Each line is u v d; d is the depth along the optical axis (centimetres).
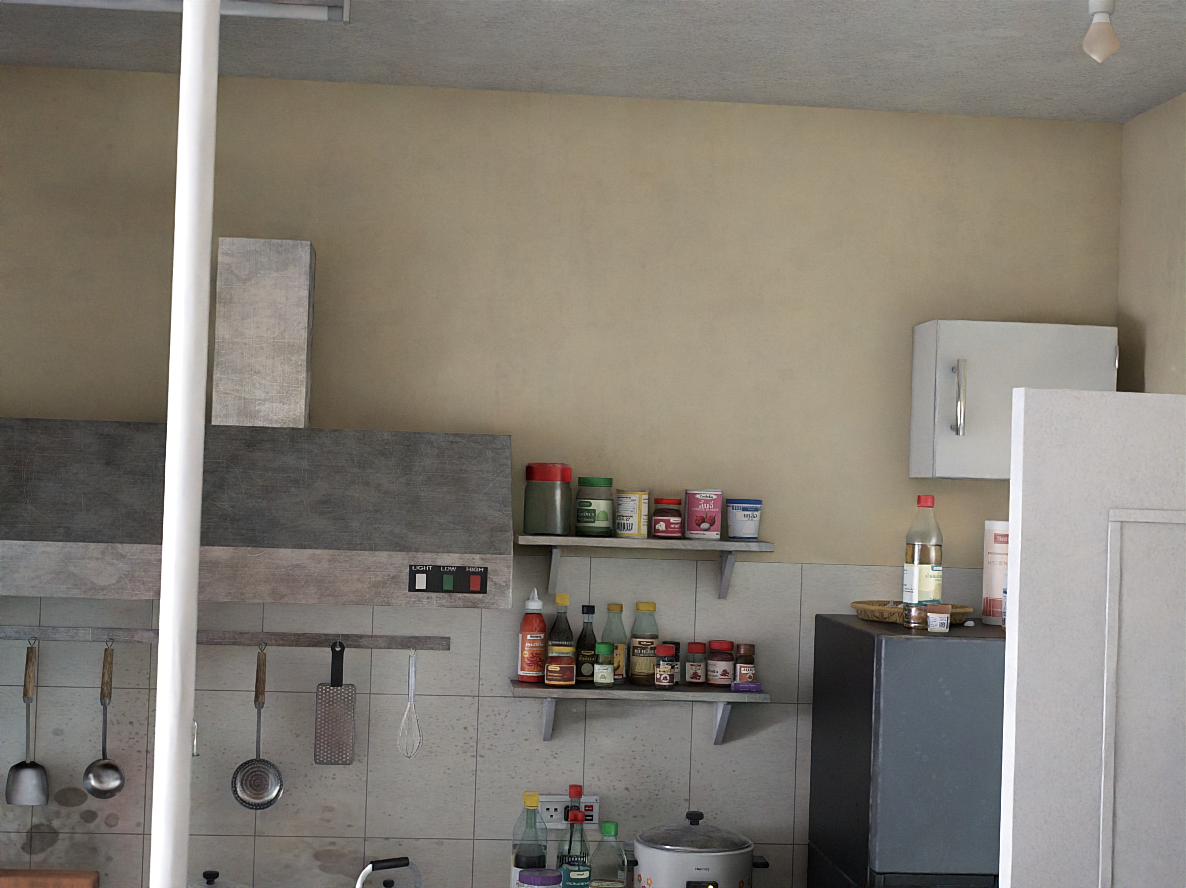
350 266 434.5
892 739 368.9
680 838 408.4
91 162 429.5
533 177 438.9
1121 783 257.4
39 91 428.8
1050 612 255.4
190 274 111.4
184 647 111.1
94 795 422.1
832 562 443.7
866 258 445.8
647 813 438.5
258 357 410.4
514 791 435.7
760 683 427.0
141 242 430.2
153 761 428.3
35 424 396.7
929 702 369.8
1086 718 256.4
